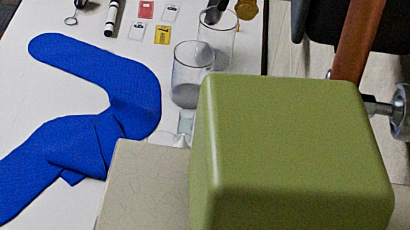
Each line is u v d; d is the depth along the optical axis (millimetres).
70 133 1106
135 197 322
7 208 988
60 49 1285
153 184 329
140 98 1193
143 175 333
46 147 1074
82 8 1405
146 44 1323
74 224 978
